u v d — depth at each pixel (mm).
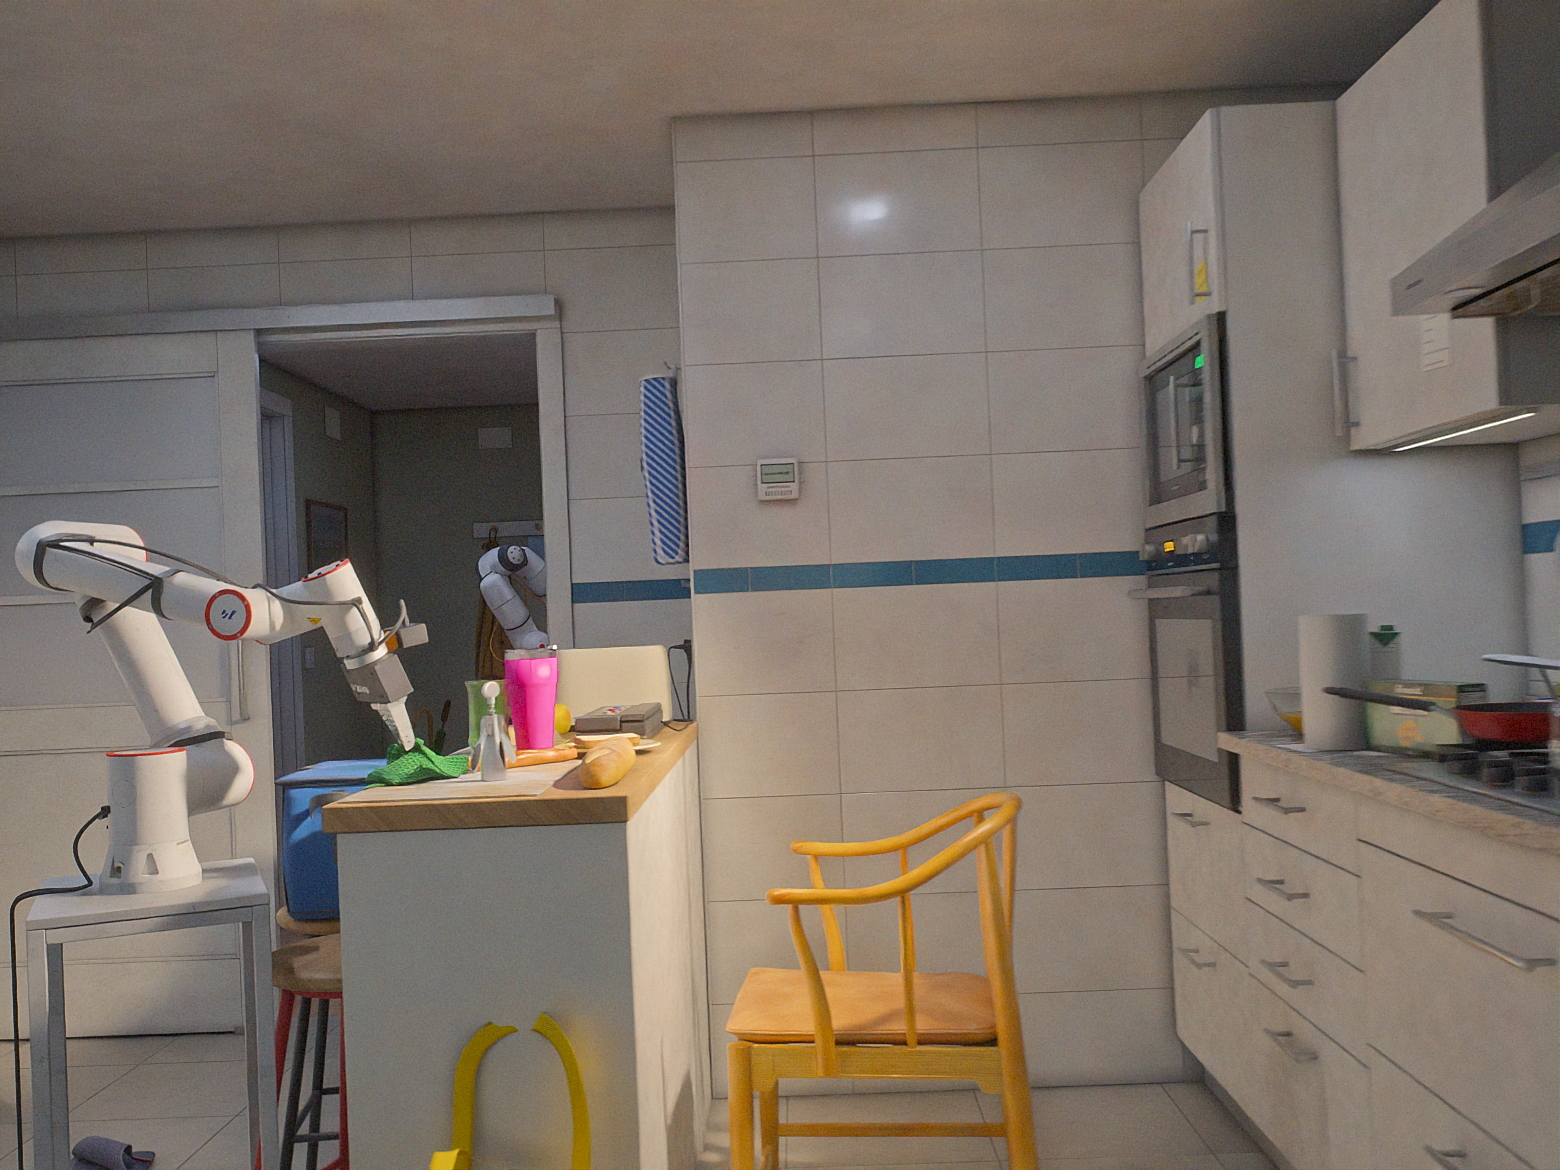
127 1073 3888
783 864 3488
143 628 2394
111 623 2383
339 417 6462
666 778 2771
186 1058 4004
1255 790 2757
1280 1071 2678
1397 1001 2126
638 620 4274
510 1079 2081
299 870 2587
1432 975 2002
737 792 3492
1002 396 3490
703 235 3509
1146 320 3440
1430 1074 2022
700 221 3510
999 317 3492
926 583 3489
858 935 3483
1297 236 2864
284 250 4307
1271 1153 2960
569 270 4290
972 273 3495
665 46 3079
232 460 4249
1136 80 3399
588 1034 2079
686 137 3513
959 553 3488
